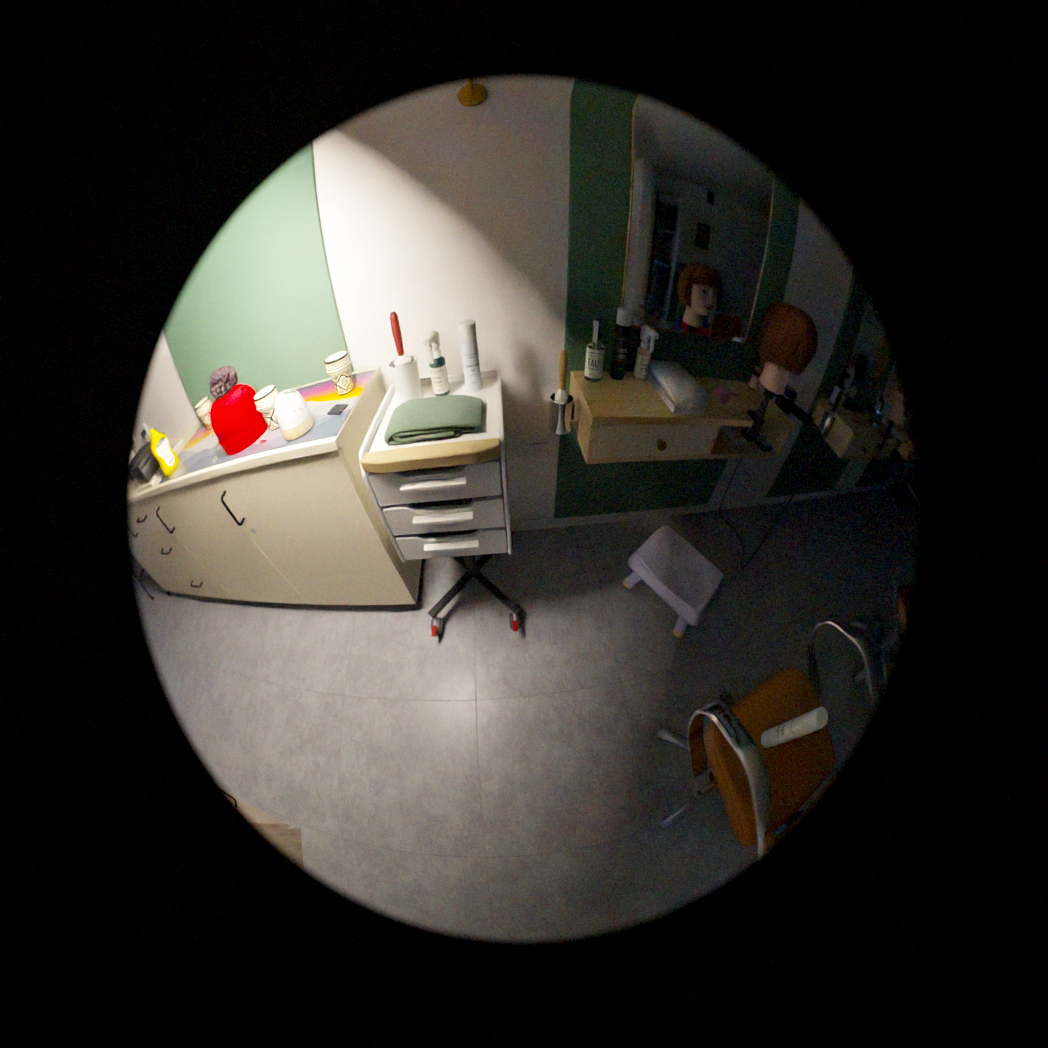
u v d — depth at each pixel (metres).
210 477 0.666
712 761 0.581
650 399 0.931
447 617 1.339
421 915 0.495
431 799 0.839
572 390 1.062
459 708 1.082
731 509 1.727
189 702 0.829
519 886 0.622
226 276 0.555
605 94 0.381
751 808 0.442
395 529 0.855
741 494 1.660
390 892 0.547
